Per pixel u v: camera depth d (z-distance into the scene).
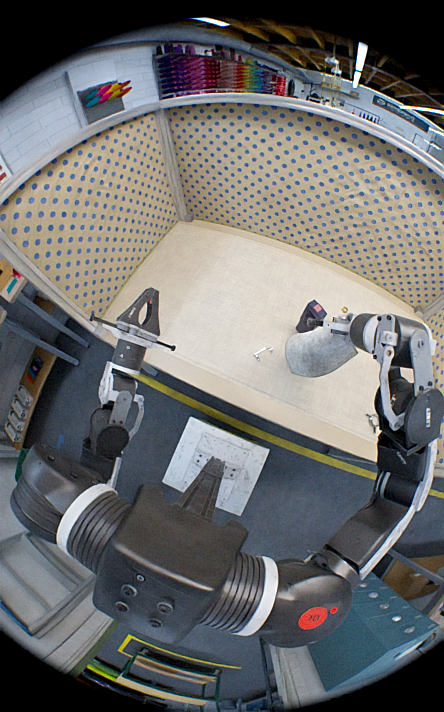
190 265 0.824
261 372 0.683
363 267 0.754
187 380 0.683
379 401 0.223
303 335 0.499
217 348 0.711
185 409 1.350
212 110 0.353
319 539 1.052
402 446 0.176
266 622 0.089
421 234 0.447
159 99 0.820
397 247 0.566
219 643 0.698
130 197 0.579
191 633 0.751
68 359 1.321
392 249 0.588
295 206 0.657
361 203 0.503
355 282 0.791
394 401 0.191
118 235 0.641
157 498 0.210
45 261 0.416
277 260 0.823
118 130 0.321
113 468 0.341
